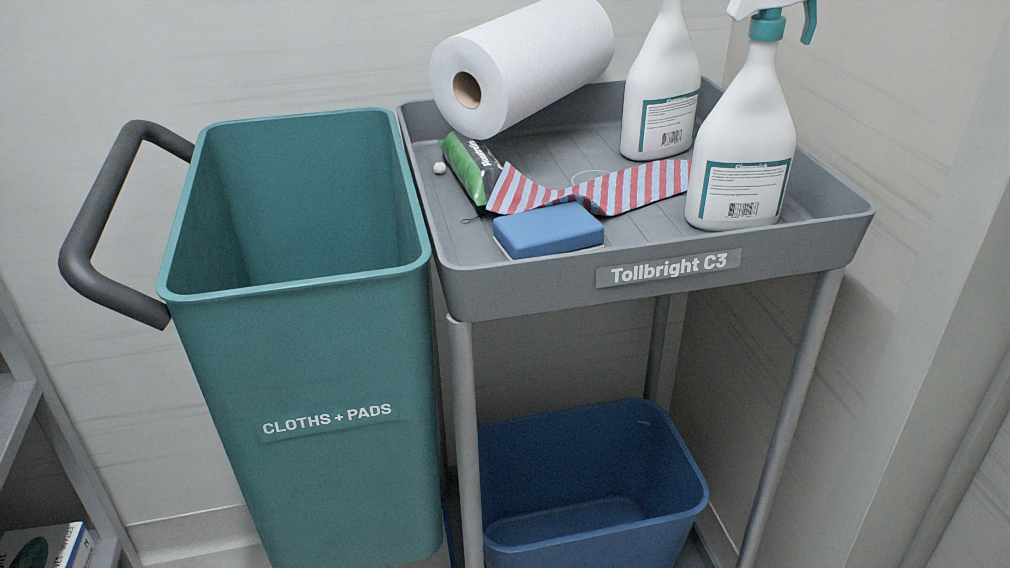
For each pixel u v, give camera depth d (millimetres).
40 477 1295
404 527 877
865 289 889
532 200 853
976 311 753
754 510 1024
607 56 980
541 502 1378
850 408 952
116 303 634
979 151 684
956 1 700
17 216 1027
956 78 713
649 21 1074
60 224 1047
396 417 764
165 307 658
